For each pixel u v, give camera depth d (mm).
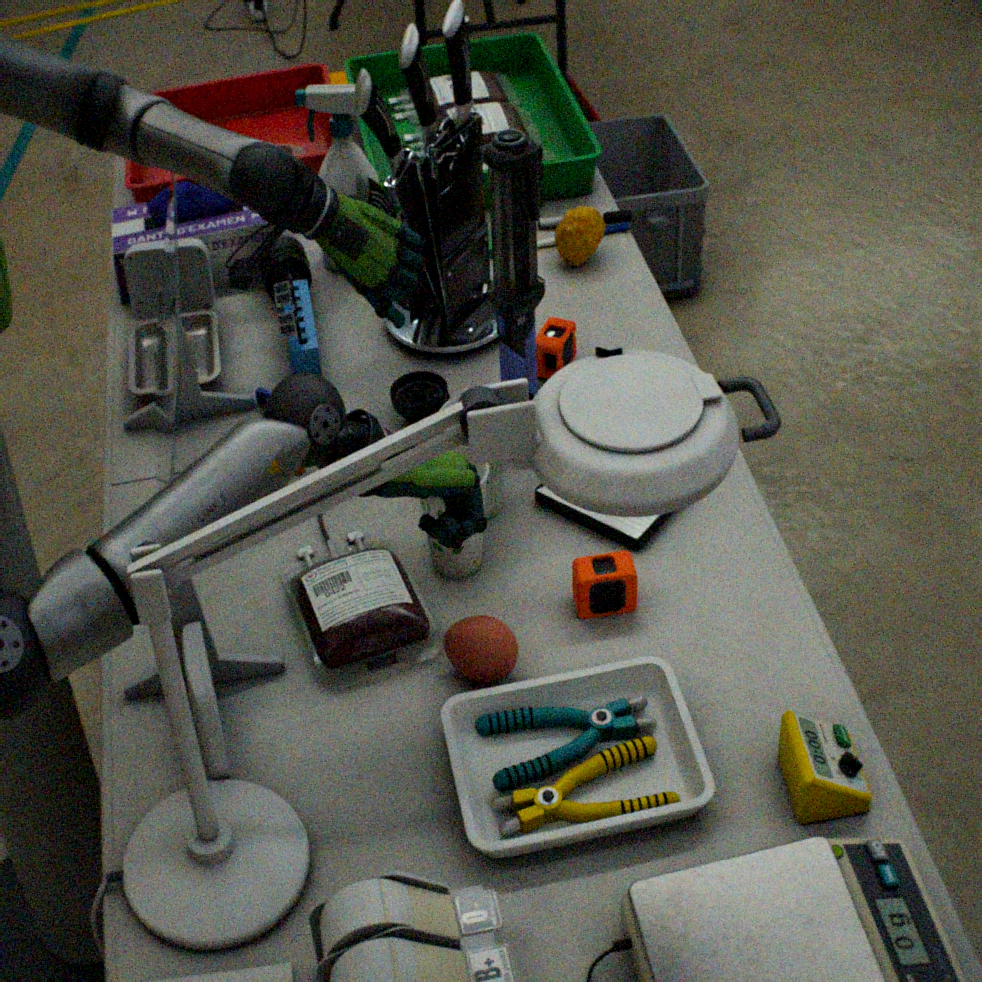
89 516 2926
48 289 3580
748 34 4493
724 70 4298
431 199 1820
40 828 1816
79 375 3294
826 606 2643
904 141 3941
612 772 1397
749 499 1682
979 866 2199
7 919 2033
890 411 3053
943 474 2896
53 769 1781
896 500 2845
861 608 2634
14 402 3232
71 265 3658
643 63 4349
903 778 2341
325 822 1373
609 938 1264
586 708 1458
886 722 2432
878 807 1349
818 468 2928
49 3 5073
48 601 1146
